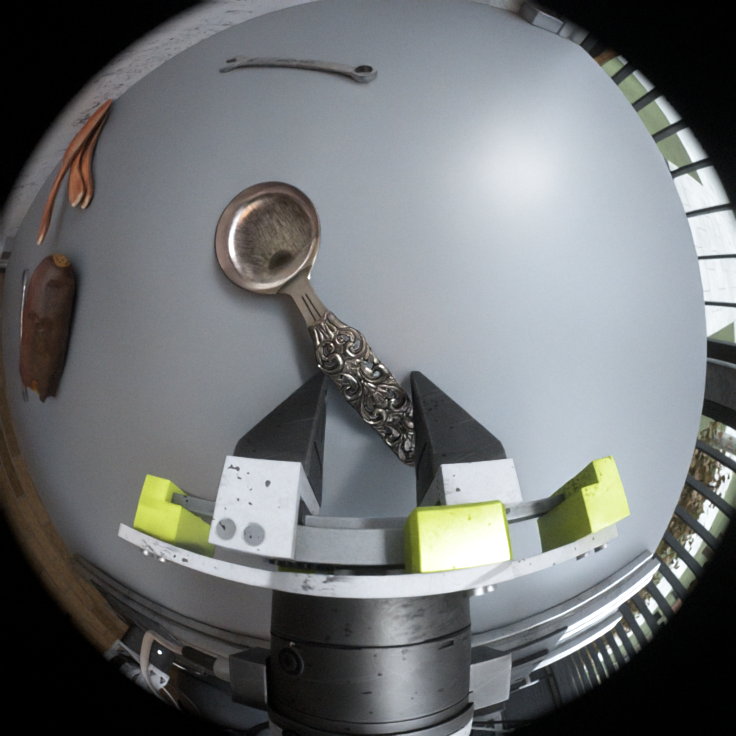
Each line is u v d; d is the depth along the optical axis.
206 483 0.160
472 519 0.056
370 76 0.113
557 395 0.141
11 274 0.155
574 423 0.143
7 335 0.171
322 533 0.065
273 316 0.143
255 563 0.169
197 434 0.155
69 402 0.164
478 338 0.139
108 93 0.089
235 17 0.085
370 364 0.144
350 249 0.136
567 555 0.055
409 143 0.126
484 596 0.166
